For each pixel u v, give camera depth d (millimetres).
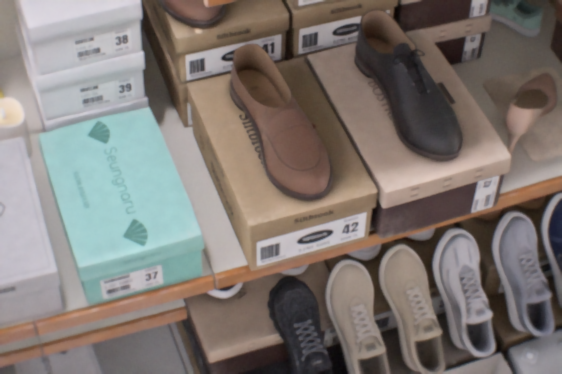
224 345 2224
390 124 1856
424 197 1806
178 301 2193
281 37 1940
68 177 1773
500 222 2364
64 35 1744
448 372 2334
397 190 1758
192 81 1940
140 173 1785
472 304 2273
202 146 1936
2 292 1632
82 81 1828
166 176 1782
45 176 1921
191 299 2302
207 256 1812
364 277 2249
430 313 2242
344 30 1985
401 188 1759
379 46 1950
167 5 1886
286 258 1802
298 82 1928
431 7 2025
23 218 1709
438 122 1791
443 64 1966
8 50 2136
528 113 1892
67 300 1737
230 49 1915
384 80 1874
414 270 2274
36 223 1703
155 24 2044
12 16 2084
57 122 1872
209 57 1910
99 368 2429
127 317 2160
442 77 1942
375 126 1852
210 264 1801
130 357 2579
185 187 1915
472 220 2478
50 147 1819
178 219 1721
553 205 2383
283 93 1852
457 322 2317
